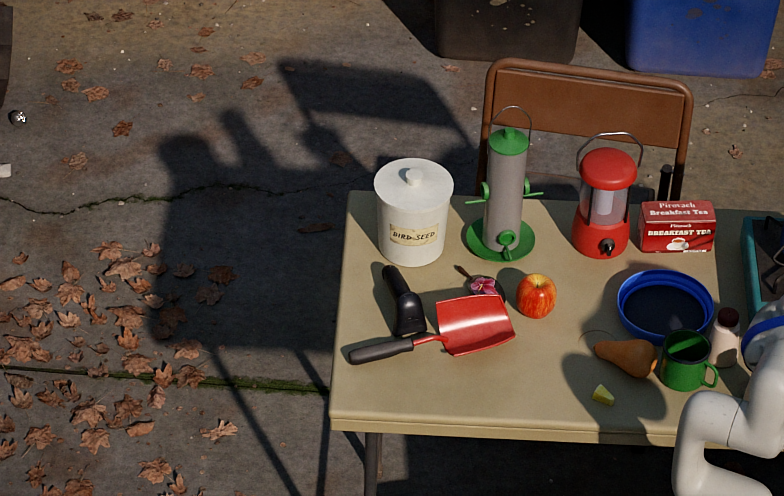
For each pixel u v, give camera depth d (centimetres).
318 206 511.7
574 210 403.9
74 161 521.7
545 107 427.5
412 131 533.8
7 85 538.4
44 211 508.1
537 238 397.8
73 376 467.5
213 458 450.6
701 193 518.8
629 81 421.4
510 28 543.4
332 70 551.7
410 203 380.5
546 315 381.0
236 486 444.9
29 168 519.8
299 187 516.7
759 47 541.4
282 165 522.7
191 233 503.4
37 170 519.3
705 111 542.9
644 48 544.8
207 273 493.3
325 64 553.5
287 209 510.6
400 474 448.5
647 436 364.4
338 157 525.1
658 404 366.6
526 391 368.2
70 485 442.7
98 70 549.6
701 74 550.4
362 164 523.7
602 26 569.1
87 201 511.1
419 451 453.5
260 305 485.7
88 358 471.7
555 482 447.8
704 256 395.2
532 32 543.8
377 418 363.9
